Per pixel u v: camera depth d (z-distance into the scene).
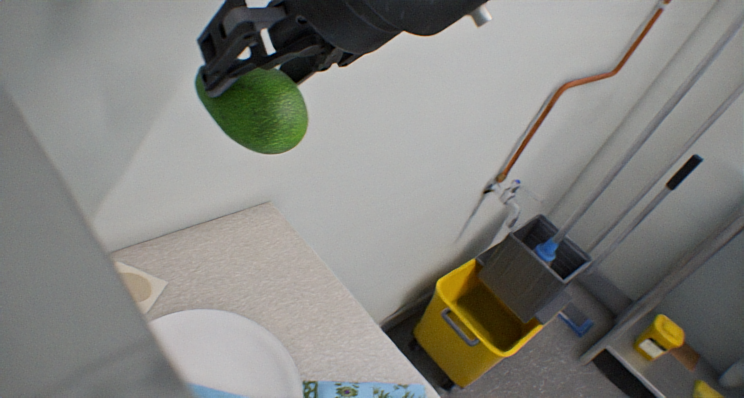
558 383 1.902
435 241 1.480
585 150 1.987
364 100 0.743
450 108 0.946
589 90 1.461
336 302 0.666
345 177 0.865
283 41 0.329
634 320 1.817
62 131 0.457
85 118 0.464
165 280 0.604
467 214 1.506
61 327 0.077
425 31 0.282
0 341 0.072
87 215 0.545
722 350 2.037
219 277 0.633
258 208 0.740
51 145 0.459
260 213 0.734
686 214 1.999
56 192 0.094
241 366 0.553
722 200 1.898
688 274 1.648
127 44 0.441
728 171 1.859
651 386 1.840
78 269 0.085
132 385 0.074
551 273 1.526
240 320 0.578
